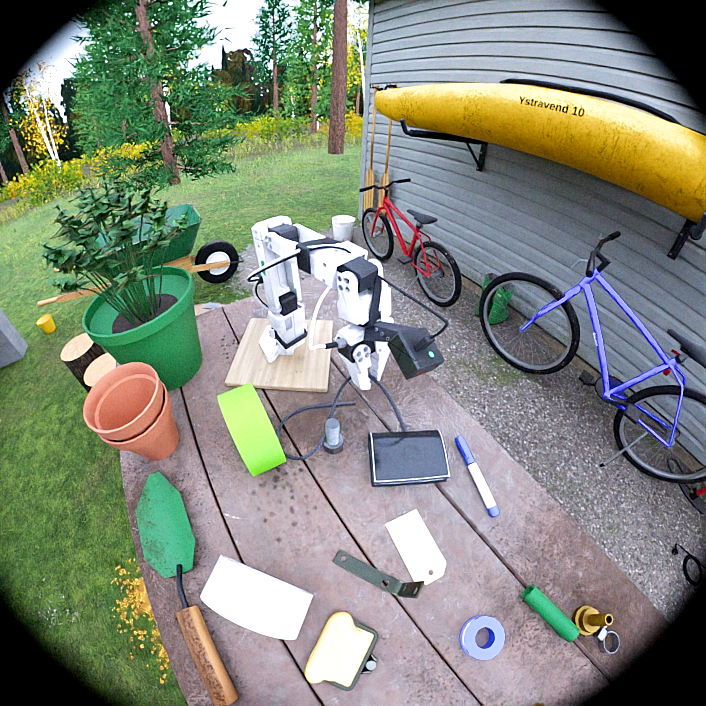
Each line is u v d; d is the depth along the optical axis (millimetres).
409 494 370
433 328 1975
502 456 408
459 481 382
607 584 244
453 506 360
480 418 1447
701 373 964
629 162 623
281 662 213
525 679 183
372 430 444
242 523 332
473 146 1745
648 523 916
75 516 925
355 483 382
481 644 222
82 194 284
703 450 991
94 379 1091
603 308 1433
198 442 413
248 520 335
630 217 1094
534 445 1314
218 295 2208
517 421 1427
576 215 1367
